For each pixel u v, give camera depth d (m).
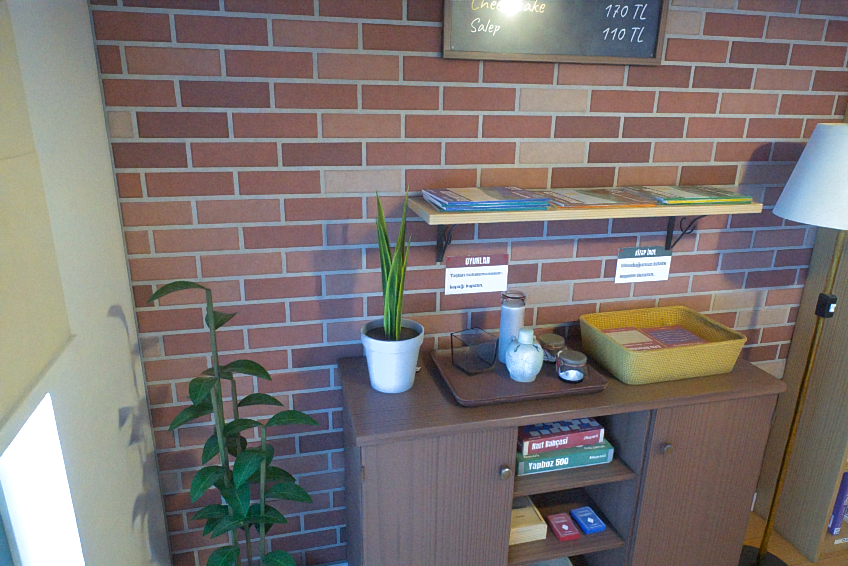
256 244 1.578
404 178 1.624
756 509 2.382
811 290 2.073
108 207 1.383
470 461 1.459
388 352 1.475
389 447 1.387
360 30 1.478
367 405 1.479
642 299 1.951
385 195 1.626
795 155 1.921
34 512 1.033
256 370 1.341
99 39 1.346
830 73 1.856
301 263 1.624
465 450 1.445
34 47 1.004
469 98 1.597
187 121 1.442
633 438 1.656
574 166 1.740
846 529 2.178
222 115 1.458
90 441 1.162
